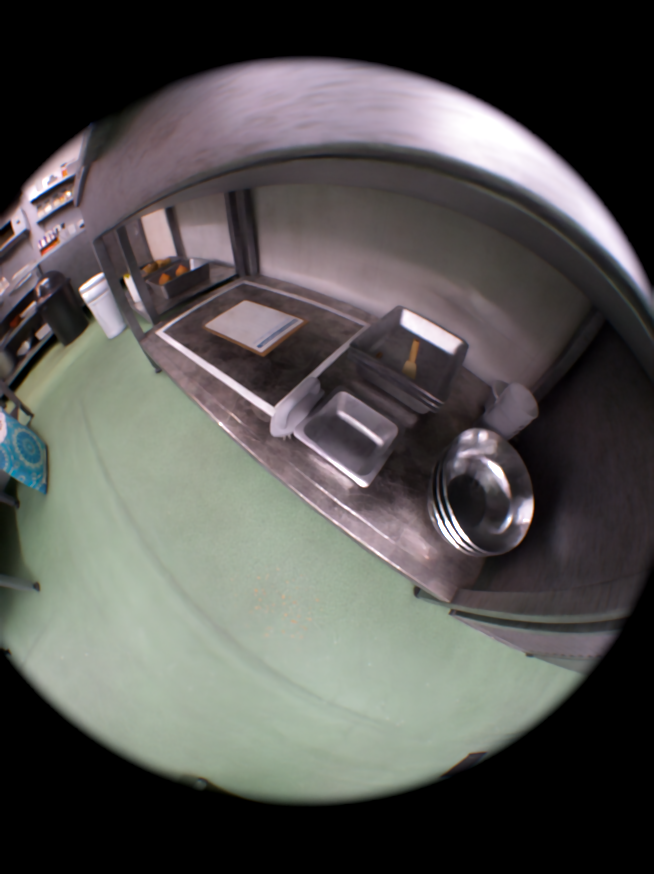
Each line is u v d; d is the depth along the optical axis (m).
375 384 0.580
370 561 0.547
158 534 0.564
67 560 0.451
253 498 0.637
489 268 0.382
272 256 0.866
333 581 0.522
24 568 0.346
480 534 0.338
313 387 0.484
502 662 0.284
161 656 0.357
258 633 0.441
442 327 0.595
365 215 0.499
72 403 0.830
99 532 0.537
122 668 0.286
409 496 0.442
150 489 0.635
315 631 0.448
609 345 0.156
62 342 1.121
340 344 0.673
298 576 0.529
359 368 0.573
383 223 0.489
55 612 0.308
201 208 0.803
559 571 0.153
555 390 0.404
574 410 0.288
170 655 0.365
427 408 0.504
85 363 0.997
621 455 0.106
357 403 0.489
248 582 0.516
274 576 0.528
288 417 0.494
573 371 0.320
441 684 0.304
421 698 0.286
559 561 0.166
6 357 0.754
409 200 0.377
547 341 0.372
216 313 0.782
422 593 0.443
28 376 1.045
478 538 0.330
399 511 0.427
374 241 0.560
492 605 0.211
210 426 0.757
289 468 0.475
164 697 0.262
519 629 0.151
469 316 0.536
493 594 0.229
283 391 0.576
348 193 0.458
